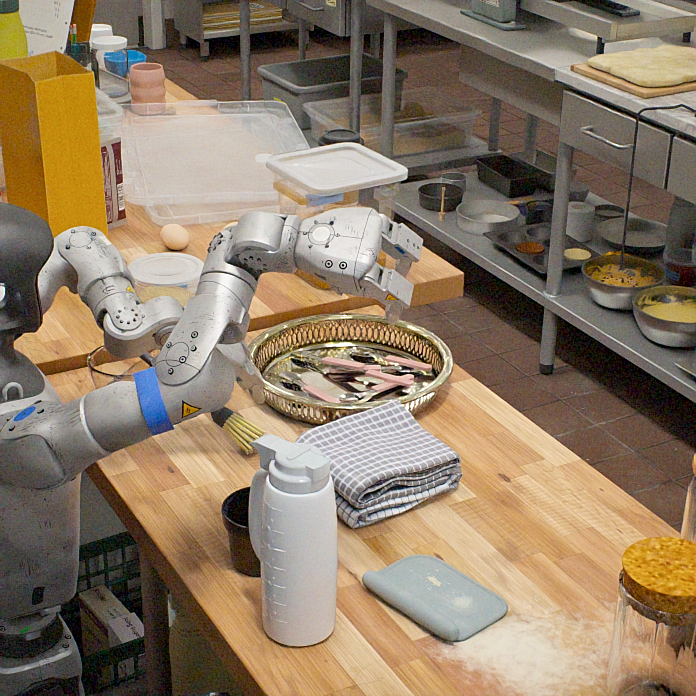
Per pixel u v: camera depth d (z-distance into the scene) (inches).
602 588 63.41
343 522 67.86
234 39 291.62
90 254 68.40
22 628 65.50
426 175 218.36
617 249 166.20
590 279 148.89
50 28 126.57
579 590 63.25
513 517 68.51
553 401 152.87
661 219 203.06
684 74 135.03
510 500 69.89
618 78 136.59
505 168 188.51
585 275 149.69
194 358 54.79
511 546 66.28
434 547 66.09
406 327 83.52
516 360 161.52
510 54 148.34
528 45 150.09
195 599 62.38
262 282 91.54
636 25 145.04
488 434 75.77
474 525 67.82
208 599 62.16
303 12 189.66
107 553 109.96
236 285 56.51
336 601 62.20
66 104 86.55
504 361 161.29
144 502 69.14
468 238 168.64
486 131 239.05
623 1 158.85
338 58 219.54
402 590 61.48
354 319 84.62
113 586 111.68
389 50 174.31
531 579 63.94
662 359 140.42
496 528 67.62
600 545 66.48
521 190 181.42
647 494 136.17
